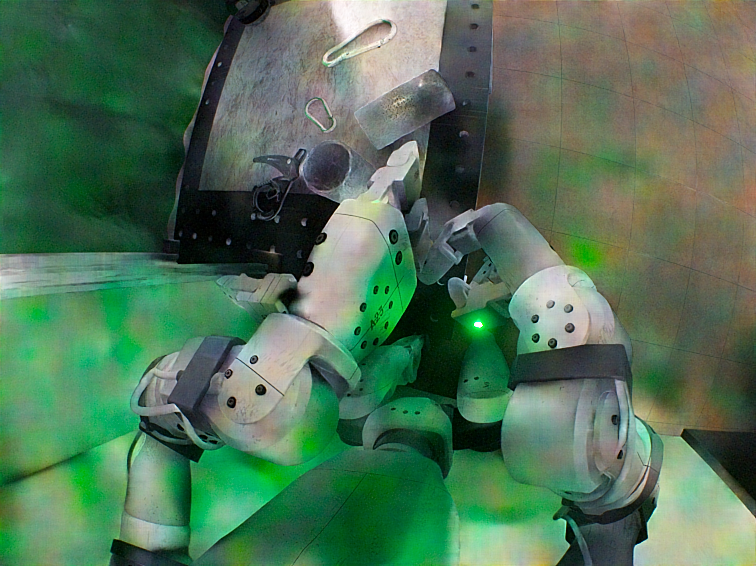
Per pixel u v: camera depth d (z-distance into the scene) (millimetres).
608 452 86
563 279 141
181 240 544
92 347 434
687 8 547
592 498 101
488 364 487
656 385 843
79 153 315
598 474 89
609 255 901
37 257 258
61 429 344
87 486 316
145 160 449
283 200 446
